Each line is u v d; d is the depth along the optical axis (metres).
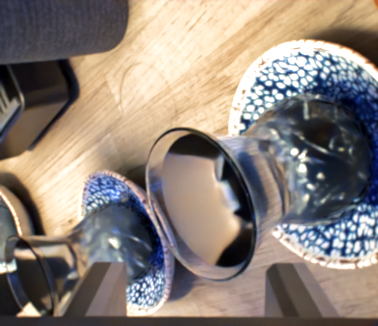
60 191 0.550
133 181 0.455
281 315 0.116
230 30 0.339
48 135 0.539
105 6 0.391
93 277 0.130
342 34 0.286
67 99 0.476
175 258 0.440
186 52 0.372
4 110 0.466
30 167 0.585
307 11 0.297
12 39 0.363
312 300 0.116
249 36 0.330
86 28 0.388
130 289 0.469
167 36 0.381
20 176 0.608
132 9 0.401
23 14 0.360
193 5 0.356
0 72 0.550
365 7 0.273
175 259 0.440
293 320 0.078
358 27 0.278
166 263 0.405
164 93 0.399
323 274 0.335
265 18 0.318
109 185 0.455
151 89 0.408
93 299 0.116
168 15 0.375
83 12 0.382
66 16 0.376
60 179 0.544
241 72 0.341
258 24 0.323
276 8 0.311
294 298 0.117
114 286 0.124
